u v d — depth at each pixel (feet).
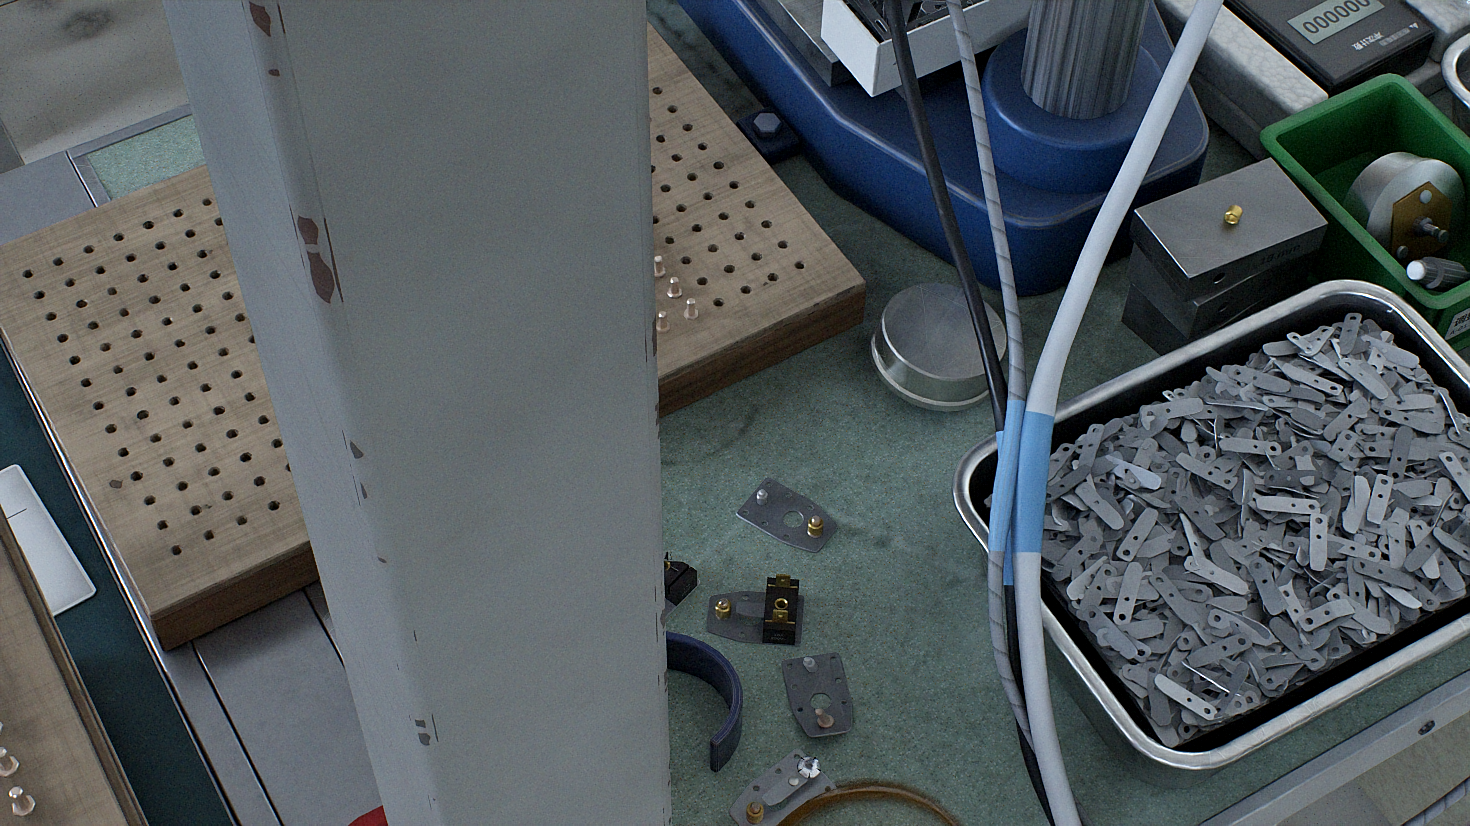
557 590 1.073
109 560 3.111
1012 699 2.771
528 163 0.828
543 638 1.101
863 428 3.250
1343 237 3.287
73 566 3.082
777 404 3.275
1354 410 2.999
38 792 2.091
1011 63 3.328
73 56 7.194
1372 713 2.967
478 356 0.900
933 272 3.437
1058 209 3.279
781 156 3.560
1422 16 3.610
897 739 2.935
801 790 2.883
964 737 2.938
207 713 2.943
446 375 0.898
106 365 3.172
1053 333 2.802
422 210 0.815
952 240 2.822
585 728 1.199
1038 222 3.266
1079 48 3.146
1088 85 3.199
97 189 3.519
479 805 1.199
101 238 3.321
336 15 0.722
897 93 3.424
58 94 7.087
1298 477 2.928
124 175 3.543
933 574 3.095
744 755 2.917
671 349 3.206
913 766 2.910
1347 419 2.992
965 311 3.254
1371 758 2.983
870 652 3.016
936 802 2.879
